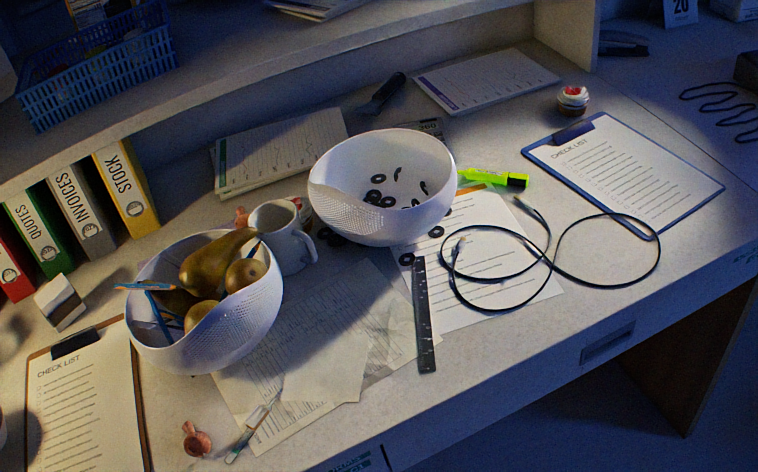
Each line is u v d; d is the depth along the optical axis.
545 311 0.874
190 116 1.111
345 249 0.961
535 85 1.256
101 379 0.795
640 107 1.223
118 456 0.716
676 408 1.589
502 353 0.828
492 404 0.882
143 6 0.932
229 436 0.746
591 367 0.978
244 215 0.967
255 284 0.738
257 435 0.747
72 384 0.788
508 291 0.898
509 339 0.843
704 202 1.021
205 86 0.852
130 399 0.774
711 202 1.026
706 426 1.644
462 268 0.929
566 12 1.281
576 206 1.018
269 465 0.721
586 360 0.946
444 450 1.614
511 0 1.045
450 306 0.882
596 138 1.139
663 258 0.939
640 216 0.995
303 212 0.961
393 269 0.931
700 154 1.117
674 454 1.592
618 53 1.368
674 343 1.474
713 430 1.635
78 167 0.862
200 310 0.700
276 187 1.070
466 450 1.614
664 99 1.246
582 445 1.618
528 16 1.390
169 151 1.133
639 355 1.652
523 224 0.991
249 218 0.872
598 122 1.176
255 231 0.818
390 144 1.015
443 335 0.849
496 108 1.219
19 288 0.893
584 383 1.744
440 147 0.974
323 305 0.886
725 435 1.623
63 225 0.970
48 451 0.713
